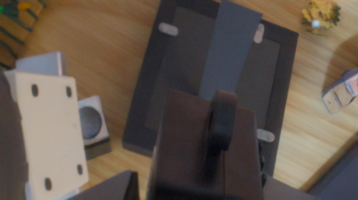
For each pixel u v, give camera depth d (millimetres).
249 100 384
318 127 443
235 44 344
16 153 139
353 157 430
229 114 111
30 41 351
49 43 358
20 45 332
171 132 117
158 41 364
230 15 337
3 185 124
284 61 406
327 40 471
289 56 409
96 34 378
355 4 496
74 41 368
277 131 387
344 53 475
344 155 434
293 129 432
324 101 446
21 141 154
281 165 418
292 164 423
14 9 324
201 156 115
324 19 471
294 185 418
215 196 107
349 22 487
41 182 194
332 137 446
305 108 442
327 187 413
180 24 375
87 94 363
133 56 388
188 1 383
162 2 374
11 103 145
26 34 336
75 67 363
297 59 452
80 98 359
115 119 368
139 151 356
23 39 333
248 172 117
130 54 387
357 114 463
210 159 113
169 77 361
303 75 450
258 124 382
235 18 338
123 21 391
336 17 472
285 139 426
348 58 476
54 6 367
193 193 105
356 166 430
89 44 373
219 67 347
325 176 418
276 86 397
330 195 413
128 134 336
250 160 121
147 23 400
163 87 357
